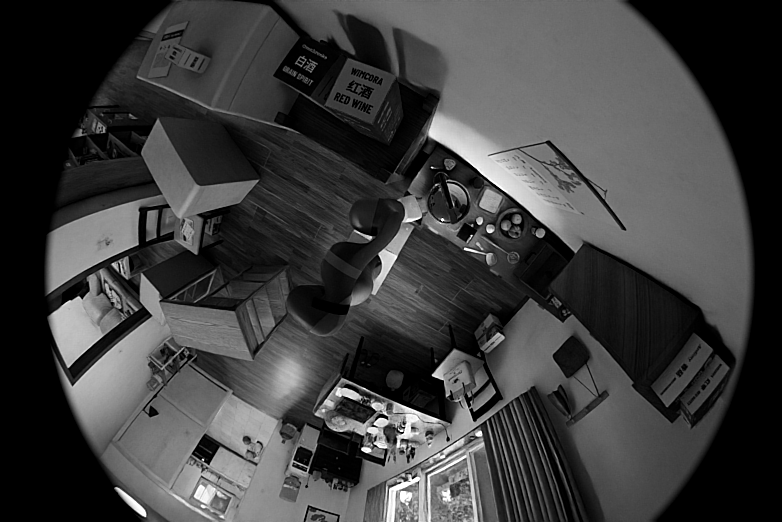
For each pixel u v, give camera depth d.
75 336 1.719
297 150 2.010
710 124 0.075
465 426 2.159
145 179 1.484
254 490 2.419
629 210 0.381
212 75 0.369
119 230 1.246
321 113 0.627
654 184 0.244
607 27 0.097
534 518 0.907
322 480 3.166
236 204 2.231
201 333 1.706
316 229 2.309
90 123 1.001
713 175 0.114
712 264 0.208
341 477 3.047
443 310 2.593
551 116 0.327
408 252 2.356
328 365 3.024
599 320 0.664
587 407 1.197
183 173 1.276
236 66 0.379
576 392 1.352
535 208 1.107
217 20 0.300
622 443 0.842
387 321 2.686
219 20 0.301
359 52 0.521
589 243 0.877
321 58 0.356
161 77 0.347
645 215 0.337
